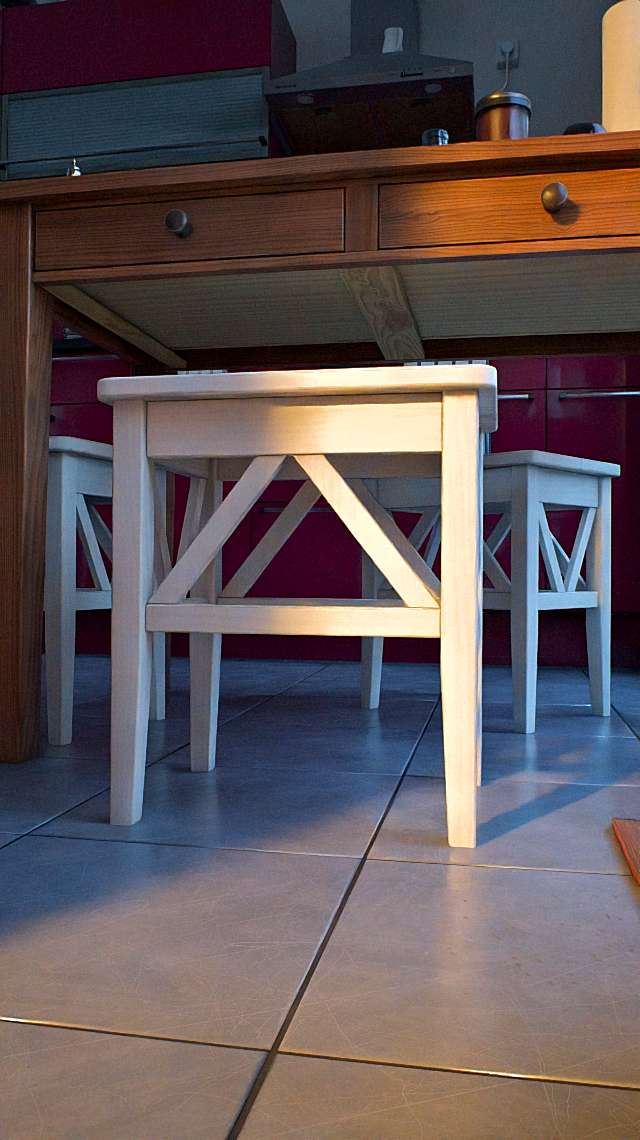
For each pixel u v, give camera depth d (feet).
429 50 9.715
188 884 2.425
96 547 4.598
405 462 3.607
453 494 2.777
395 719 5.135
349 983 1.848
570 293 4.204
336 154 3.558
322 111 8.633
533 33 9.506
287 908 2.258
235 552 8.120
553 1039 1.625
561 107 9.447
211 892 2.366
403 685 6.648
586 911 2.245
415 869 2.563
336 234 3.639
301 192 3.668
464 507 2.770
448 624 2.778
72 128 10.054
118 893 2.352
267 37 8.822
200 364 5.564
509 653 7.835
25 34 9.319
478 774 3.546
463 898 2.335
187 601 3.482
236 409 2.937
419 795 3.405
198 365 5.566
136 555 2.972
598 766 3.921
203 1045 1.600
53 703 4.321
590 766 3.921
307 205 3.663
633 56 3.861
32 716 3.990
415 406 2.827
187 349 5.313
